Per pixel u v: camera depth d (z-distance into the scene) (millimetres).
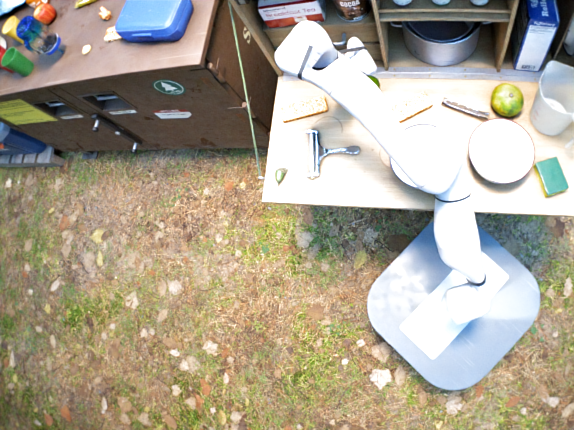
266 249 1776
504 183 851
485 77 957
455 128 953
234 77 1270
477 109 947
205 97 1290
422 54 981
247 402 1642
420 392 1459
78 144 1915
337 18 917
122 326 1900
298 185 1037
